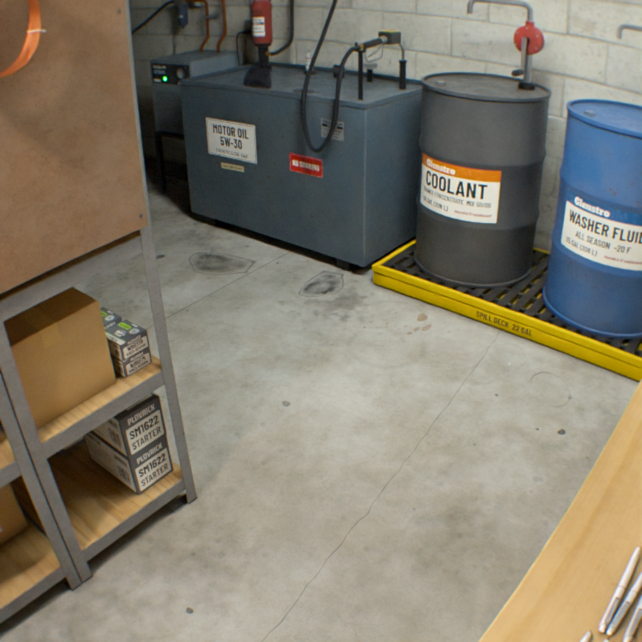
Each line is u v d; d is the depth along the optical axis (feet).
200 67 11.946
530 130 8.263
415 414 7.606
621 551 2.391
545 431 7.263
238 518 6.317
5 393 4.366
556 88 9.186
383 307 9.658
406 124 9.884
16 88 3.613
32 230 4.099
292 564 5.831
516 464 6.838
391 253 11.170
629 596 2.165
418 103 9.953
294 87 10.373
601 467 2.812
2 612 4.879
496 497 6.449
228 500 6.523
